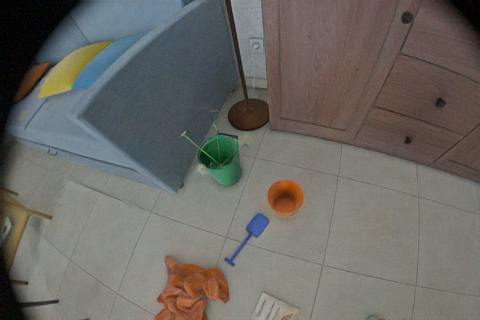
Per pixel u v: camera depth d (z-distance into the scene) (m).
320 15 0.436
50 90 0.662
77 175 1.036
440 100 0.502
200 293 0.687
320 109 0.779
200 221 0.850
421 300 0.639
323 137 0.973
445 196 0.806
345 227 0.793
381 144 0.836
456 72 0.411
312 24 0.468
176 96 0.680
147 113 0.572
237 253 0.771
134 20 0.677
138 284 0.749
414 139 0.729
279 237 0.798
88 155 0.704
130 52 0.451
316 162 0.931
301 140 0.991
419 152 0.785
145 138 0.596
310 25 0.473
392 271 0.701
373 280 0.696
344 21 0.431
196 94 0.798
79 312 0.694
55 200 0.974
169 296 0.683
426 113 0.592
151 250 0.809
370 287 0.687
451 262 0.681
